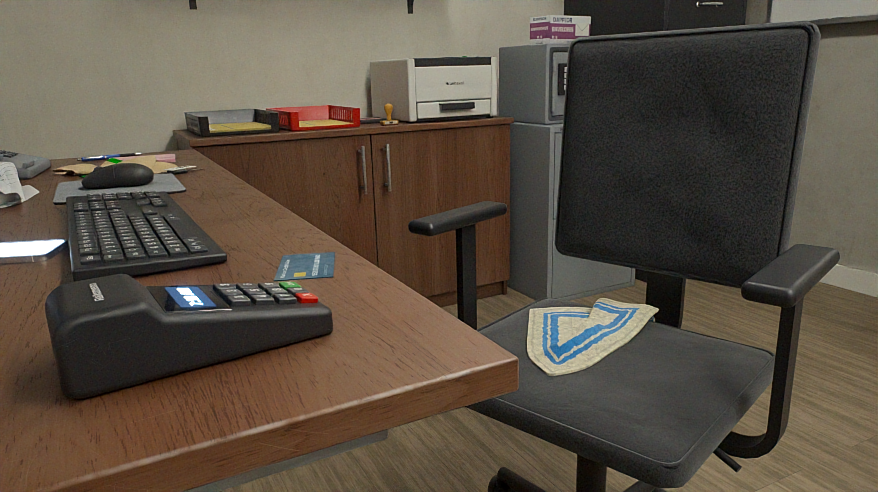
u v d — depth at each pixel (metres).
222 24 2.357
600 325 1.099
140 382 0.392
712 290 2.687
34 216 0.900
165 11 2.263
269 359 0.424
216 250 0.652
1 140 2.128
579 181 1.254
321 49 2.544
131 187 1.095
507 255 2.641
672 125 1.127
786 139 1.009
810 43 0.975
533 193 2.529
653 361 1.016
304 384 0.388
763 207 1.041
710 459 1.546
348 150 2.217
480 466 1.541
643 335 1.115
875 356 2.057
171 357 0.398
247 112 2.404
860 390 1.850
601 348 1.049
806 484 1.449
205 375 0.404
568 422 0.874
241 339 0.421
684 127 1.113
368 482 1.494
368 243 2.333
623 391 0.921
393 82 2.411
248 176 2.079
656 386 0.932
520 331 1.157
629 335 1.096
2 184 0.982
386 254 2.377
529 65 2.503
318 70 2.557
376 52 2.652
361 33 2.605
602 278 2.672
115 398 0.379
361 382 0.388
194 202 0.969
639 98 1.160
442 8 2.745
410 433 1.690
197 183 1.144
